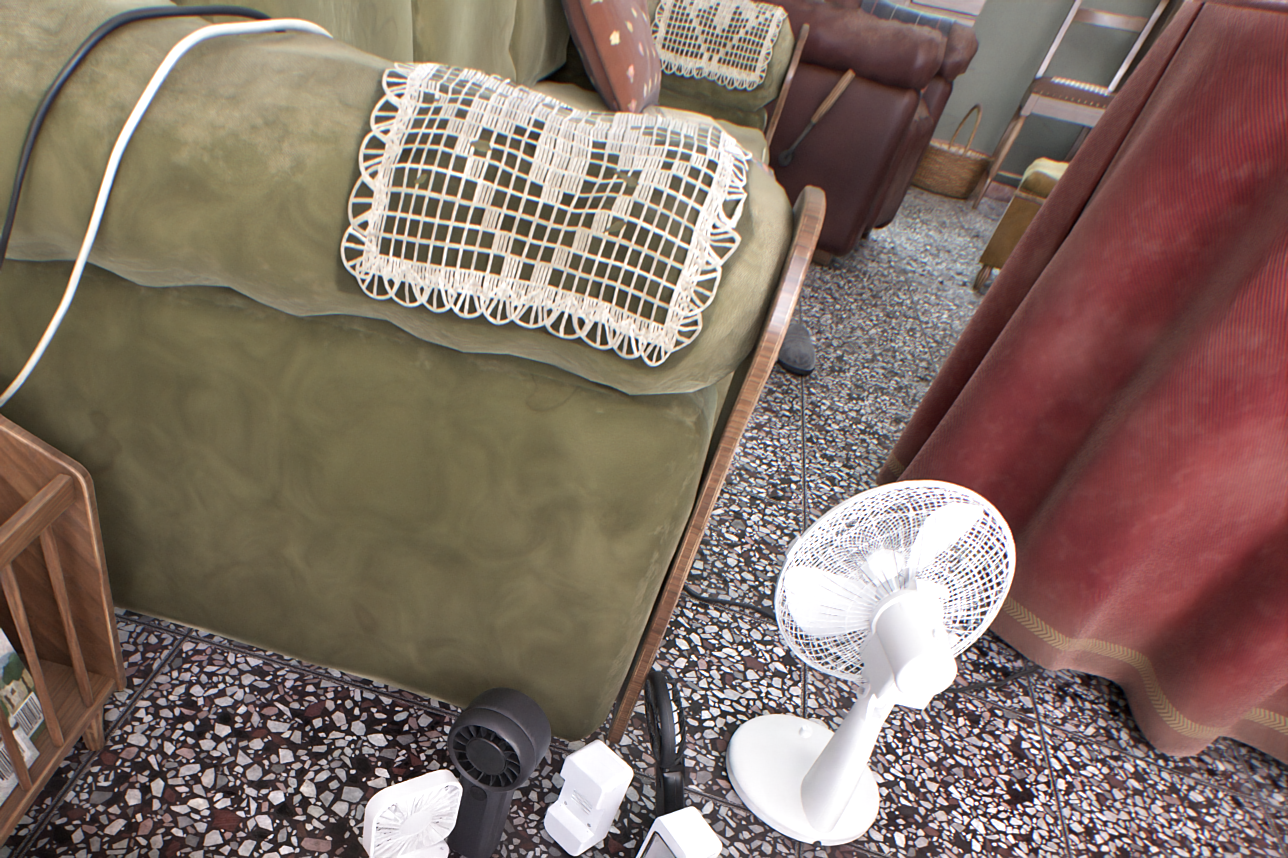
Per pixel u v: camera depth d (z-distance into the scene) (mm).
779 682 1154
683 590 1253
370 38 846
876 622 828
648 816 973
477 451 678
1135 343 1017
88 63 525
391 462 704
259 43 538
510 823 941
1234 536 1017
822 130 2301
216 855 867
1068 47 3542
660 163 496
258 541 810
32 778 785
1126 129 1025
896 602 804
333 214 545
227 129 526
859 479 1592
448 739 781
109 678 874
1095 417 1092
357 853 891
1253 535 1010
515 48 1348
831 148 2319
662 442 629
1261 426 902
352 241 553
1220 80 878
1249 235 882
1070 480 1087
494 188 509
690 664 1148
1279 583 987
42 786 792
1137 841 1074
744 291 524
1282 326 851
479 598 794
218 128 528
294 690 1020
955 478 1262
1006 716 1194
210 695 999
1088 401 1089
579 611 772
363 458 709
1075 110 3365
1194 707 1102
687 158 498
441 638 844
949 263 2927
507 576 766
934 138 3889
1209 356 904
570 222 513
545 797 970
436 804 745
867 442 1714
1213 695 1079
